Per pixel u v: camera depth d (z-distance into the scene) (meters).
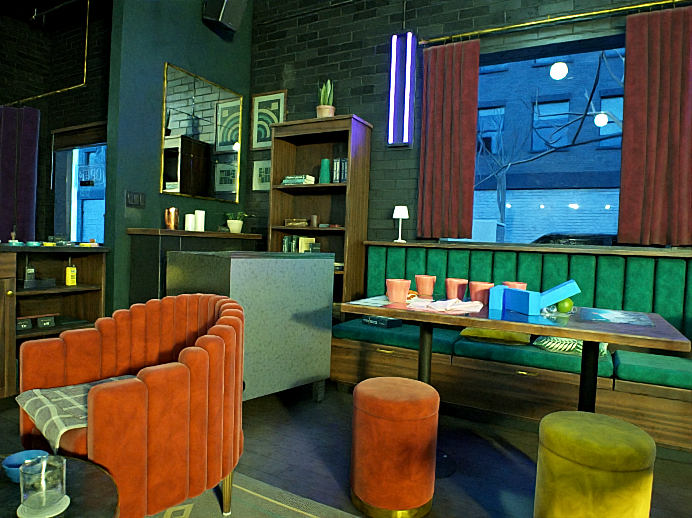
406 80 3.301
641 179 2.551
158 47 3.201
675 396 2.063
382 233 3.466
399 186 3.395
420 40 3.208
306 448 2.169
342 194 3.608
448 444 2.270
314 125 3.370
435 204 3.144
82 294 2.983
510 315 1.698
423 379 2.039
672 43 2.471
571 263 2.746
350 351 2.933
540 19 2.903
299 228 3.444
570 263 2.752
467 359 2.537
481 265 3.004
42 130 5.670
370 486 1.624
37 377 1.568
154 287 2.978
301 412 2.632
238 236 3.550
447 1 3.199
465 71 3.037
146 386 1.215
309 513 1.630
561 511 1.321
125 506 1.170
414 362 2.722
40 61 5.589
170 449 1.264
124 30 2.957
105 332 1.744
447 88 3.091
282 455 2.086
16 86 5.365
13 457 1.013
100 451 1.122
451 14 3.187
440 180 3.145
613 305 2.633
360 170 3.365
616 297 2.625
